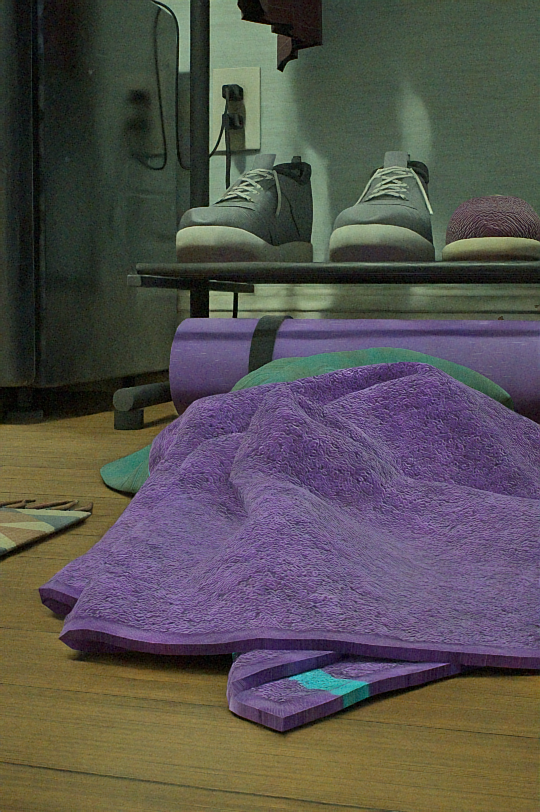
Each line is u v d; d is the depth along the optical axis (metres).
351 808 0.271
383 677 0.350
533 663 0.370
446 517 0.525
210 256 1.222
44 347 1.203
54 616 0.441
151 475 0.587
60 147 1.223
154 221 1.493
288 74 1.570
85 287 1.294
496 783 0.286
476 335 1.092
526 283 1.418
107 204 1.347
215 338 1.167
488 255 1.108
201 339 1.171
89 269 1.303
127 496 0.727
